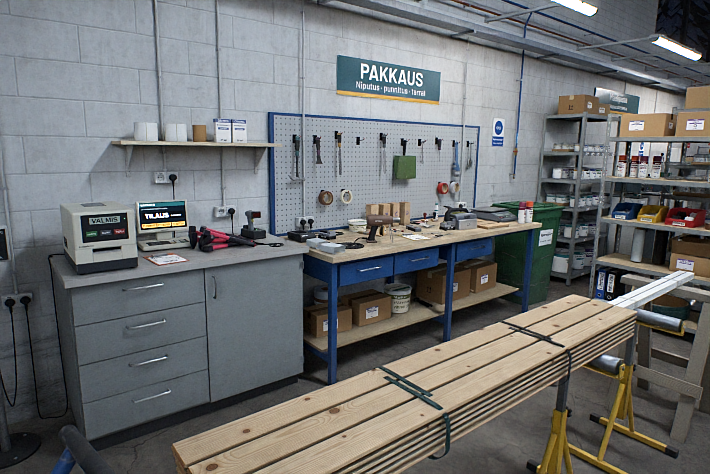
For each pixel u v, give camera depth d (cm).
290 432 105.8
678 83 793.4
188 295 246.7
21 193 244.3
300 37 333.5
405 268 328.9
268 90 324.2
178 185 295.3
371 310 353.0
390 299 363.8
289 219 346.9
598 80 621.7
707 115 363.7
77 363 219.2
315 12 338.0
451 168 454.0
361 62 370.0
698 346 251.3
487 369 137.9
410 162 406.6
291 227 349.1
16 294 247.3
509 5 478.0
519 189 540.8
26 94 239.2
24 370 257.2
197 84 293.1
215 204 312.6
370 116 384.9
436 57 422.8
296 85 337.4
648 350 294.7
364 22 366.7
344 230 372.9
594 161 649.4
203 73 294.4
